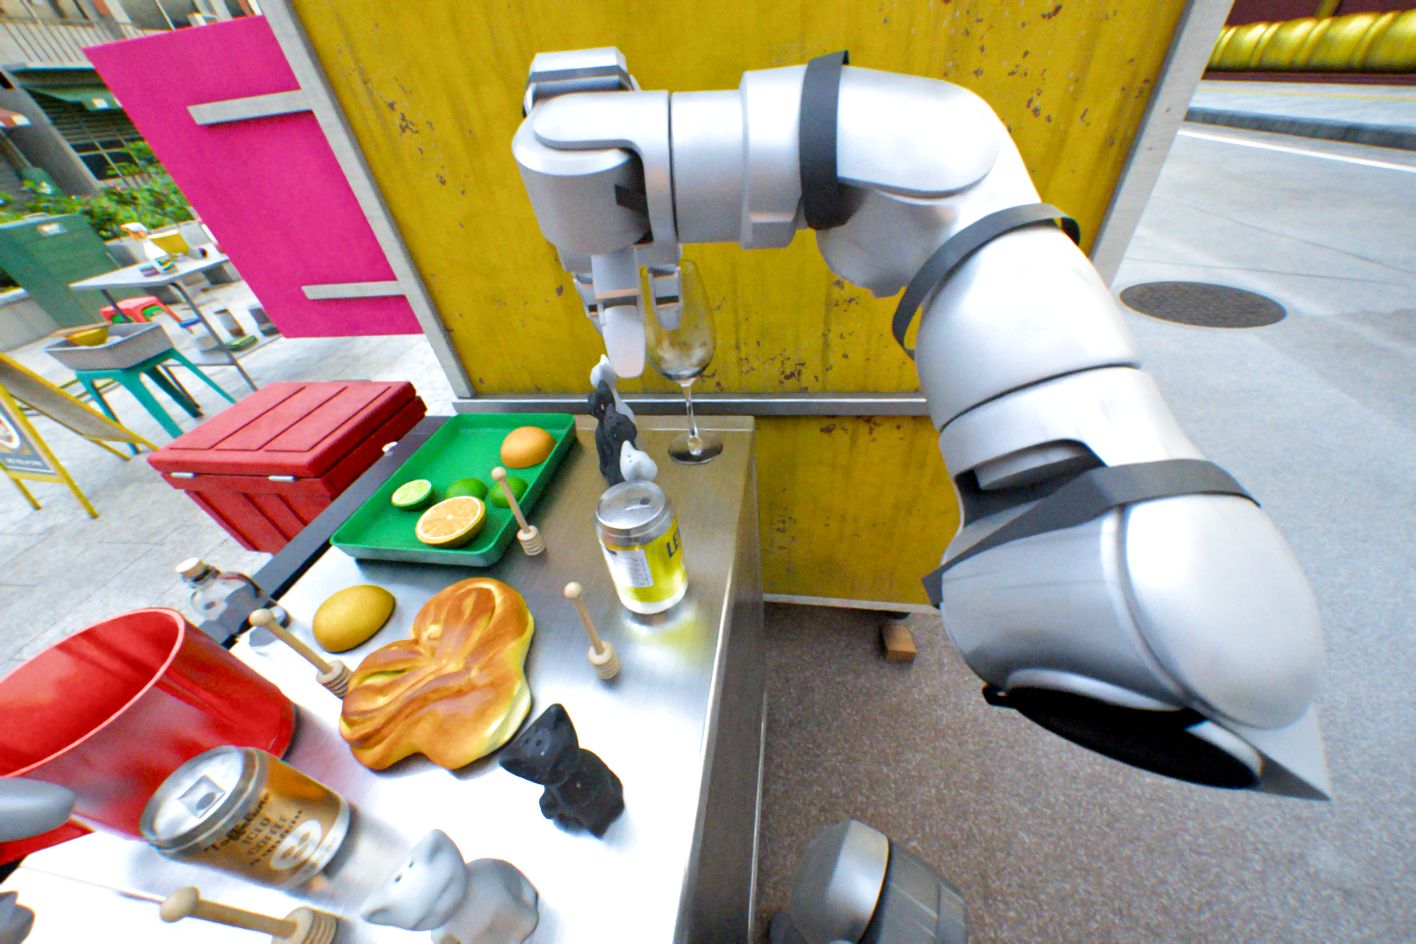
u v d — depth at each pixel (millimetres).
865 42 496
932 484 845
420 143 624
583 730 359
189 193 721
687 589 449
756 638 809
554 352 796
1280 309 2503
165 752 293
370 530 550
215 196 717
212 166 689
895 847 429
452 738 333
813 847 499
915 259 205
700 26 508
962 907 399
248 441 1444
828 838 469
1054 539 142
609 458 580
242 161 677
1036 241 169
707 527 508
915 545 948
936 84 188
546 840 308
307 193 692
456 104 590
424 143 623
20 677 303
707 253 656
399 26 549
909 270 212
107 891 311
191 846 243
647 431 659
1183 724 115
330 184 679
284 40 564
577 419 702
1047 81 493
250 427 1512
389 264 743
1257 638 118
